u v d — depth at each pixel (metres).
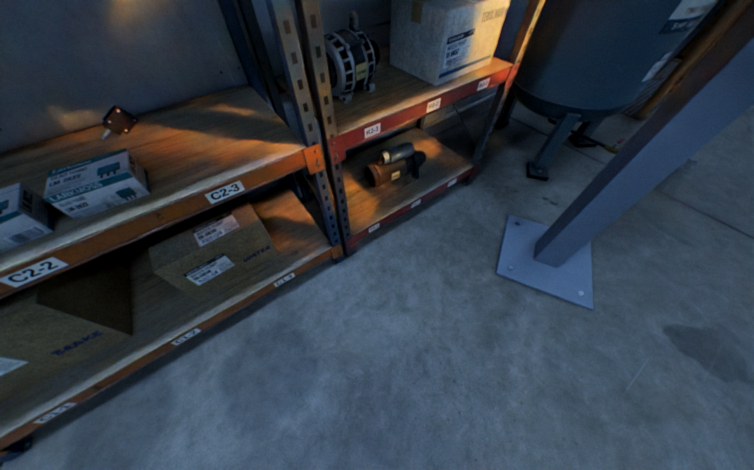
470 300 1.041
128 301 0.903
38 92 0.659
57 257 0.489
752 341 0.930
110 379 0.787
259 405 0.836
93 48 0.665
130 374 0.897
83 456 0.766
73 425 0.812
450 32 0.747
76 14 0.616
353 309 1.026
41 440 0.791
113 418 0.821
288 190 1.249
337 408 0.828
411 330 0.973
